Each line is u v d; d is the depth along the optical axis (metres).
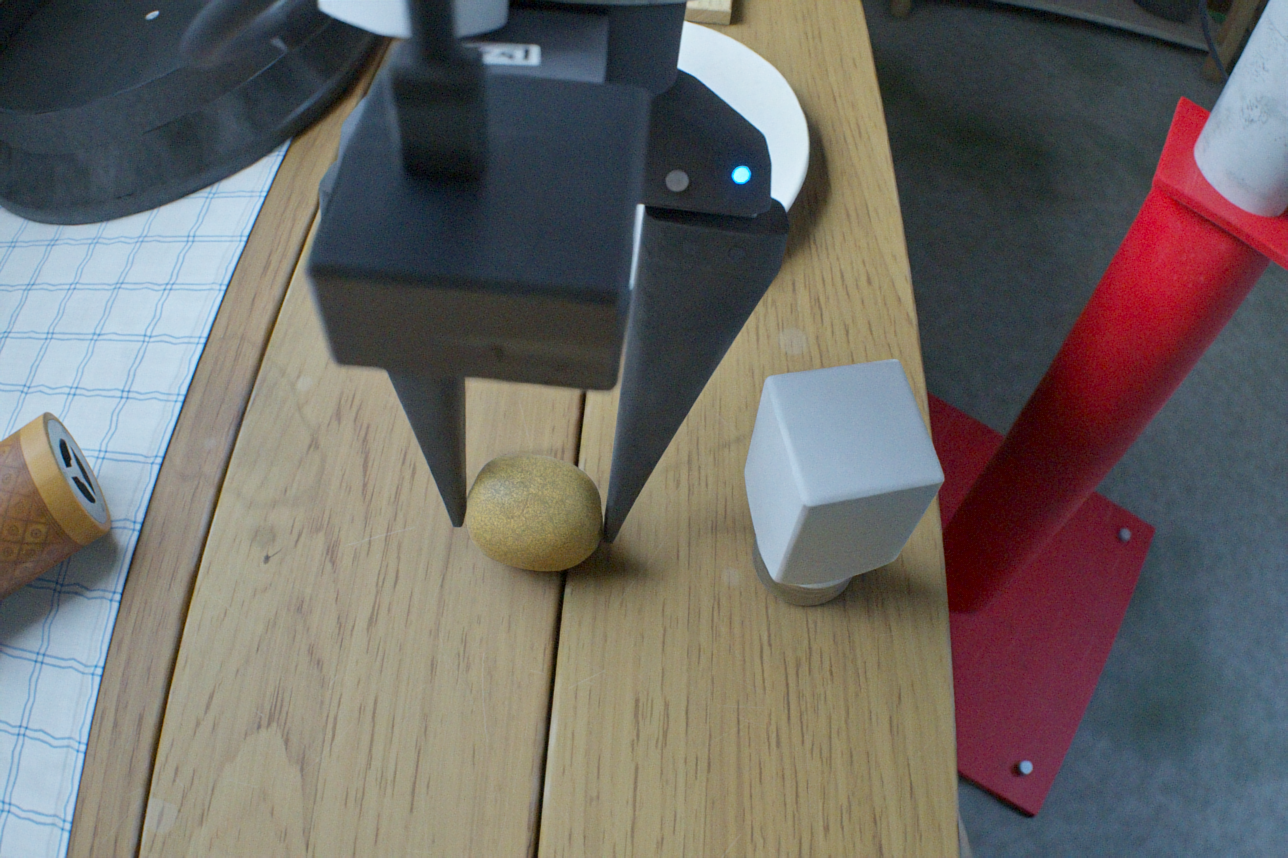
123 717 0.301
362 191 0.114
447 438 0.294
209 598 0.329
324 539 0.344
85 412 0.369
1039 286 1.593
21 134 0.402
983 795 1.122
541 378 0.126
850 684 0.321
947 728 0.313
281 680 0.314
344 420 0.373
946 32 2.021
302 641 0.322
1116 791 1.118
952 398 1.454
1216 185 0.591
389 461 0.363
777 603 0.337
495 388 0.383
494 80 0.127
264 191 0.442
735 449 0.371
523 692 0.317
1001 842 1.087
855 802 0.299
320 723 0.306
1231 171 0.572
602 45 0.158
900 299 0.416
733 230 0.241
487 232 0.112
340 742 0.303
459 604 0.333
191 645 0.318
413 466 0.362
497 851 0.287
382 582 0.336
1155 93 1.971
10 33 0.468
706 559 0.346
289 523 0.347
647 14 0.194
